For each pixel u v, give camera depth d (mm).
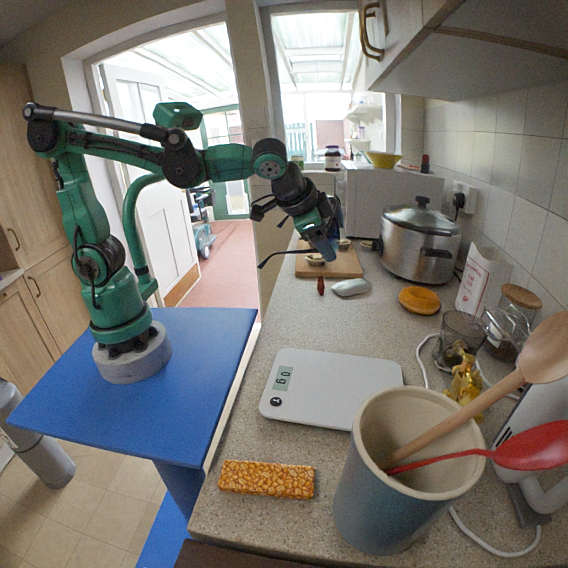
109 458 1586
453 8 130
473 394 324
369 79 603
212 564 320
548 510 226
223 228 4621
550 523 243
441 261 636
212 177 324
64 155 330
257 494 368
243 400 497
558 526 235
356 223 962
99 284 444
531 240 421
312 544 315
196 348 576
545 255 382
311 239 395
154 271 2280
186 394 487
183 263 2758
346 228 988
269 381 495
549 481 282
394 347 541
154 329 544
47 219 1634
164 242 2380
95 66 1220
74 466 1549
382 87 606
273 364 525
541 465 150
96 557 1183
